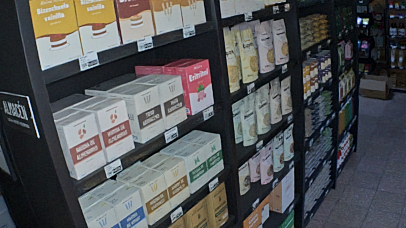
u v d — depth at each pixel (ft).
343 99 10.342
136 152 3.751
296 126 7.478
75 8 3.011
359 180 10.596
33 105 2.832
